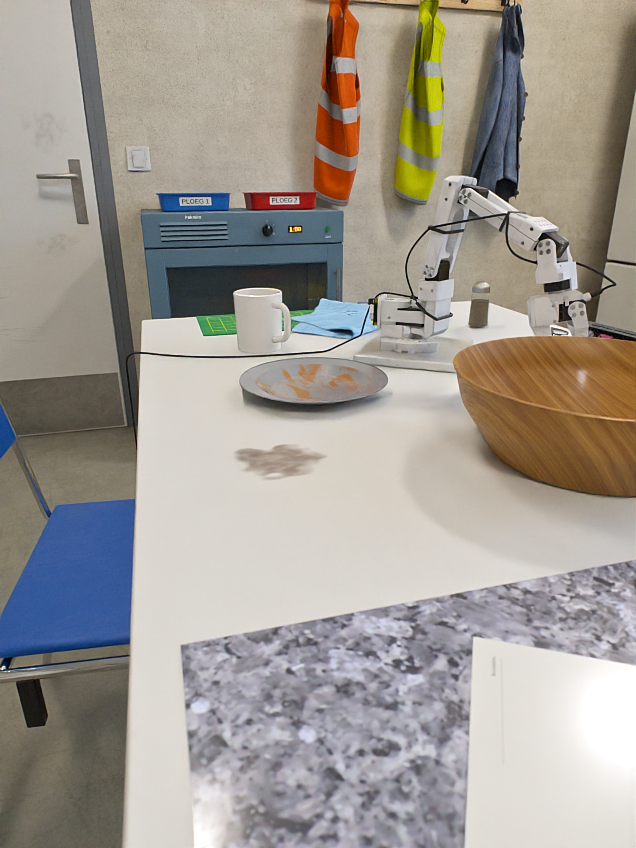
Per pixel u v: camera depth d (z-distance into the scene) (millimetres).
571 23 2512
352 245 2612
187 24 2159
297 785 272
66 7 2044
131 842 249
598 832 250
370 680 329
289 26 2246
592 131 2710
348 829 253
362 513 499
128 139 2242
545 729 297
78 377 2501
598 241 2924
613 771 276
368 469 577
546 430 488
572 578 414
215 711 311
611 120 2715
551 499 520
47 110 2136
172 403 757
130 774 278
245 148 2358
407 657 345
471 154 2603
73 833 979
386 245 2652
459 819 257
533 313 778
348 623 373
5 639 777
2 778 1071
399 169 2469
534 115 2614
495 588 404
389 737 295
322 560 437
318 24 2268
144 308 2479
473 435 654
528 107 2594
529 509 504
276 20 2228
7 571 1651
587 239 2904
